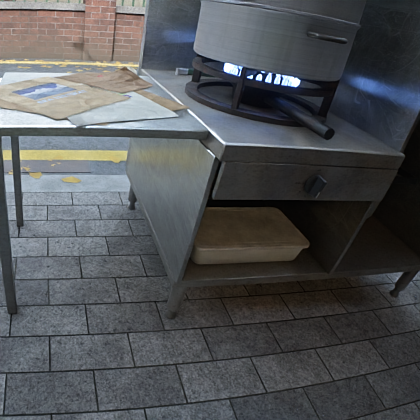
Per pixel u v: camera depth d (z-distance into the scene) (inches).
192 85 33.35
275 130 25.06
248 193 24.58
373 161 23.60
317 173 23.93
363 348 31.95
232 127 24.80
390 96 24.49
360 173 24.20
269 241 32.53
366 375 29.30
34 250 43.39
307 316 35.71
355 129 27.60
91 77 35.13
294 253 33.32
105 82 33.37
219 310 36.36
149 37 39.05
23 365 30.26
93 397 28.05
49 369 30.06
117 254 43.43
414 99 22.30
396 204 38.82
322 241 33.45
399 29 22.74
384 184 25.04
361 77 27.32
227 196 24.60
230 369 30.43
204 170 25.10
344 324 34.68
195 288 39.00
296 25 21.97
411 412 25.71
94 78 34.78
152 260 42.75
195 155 26.60
